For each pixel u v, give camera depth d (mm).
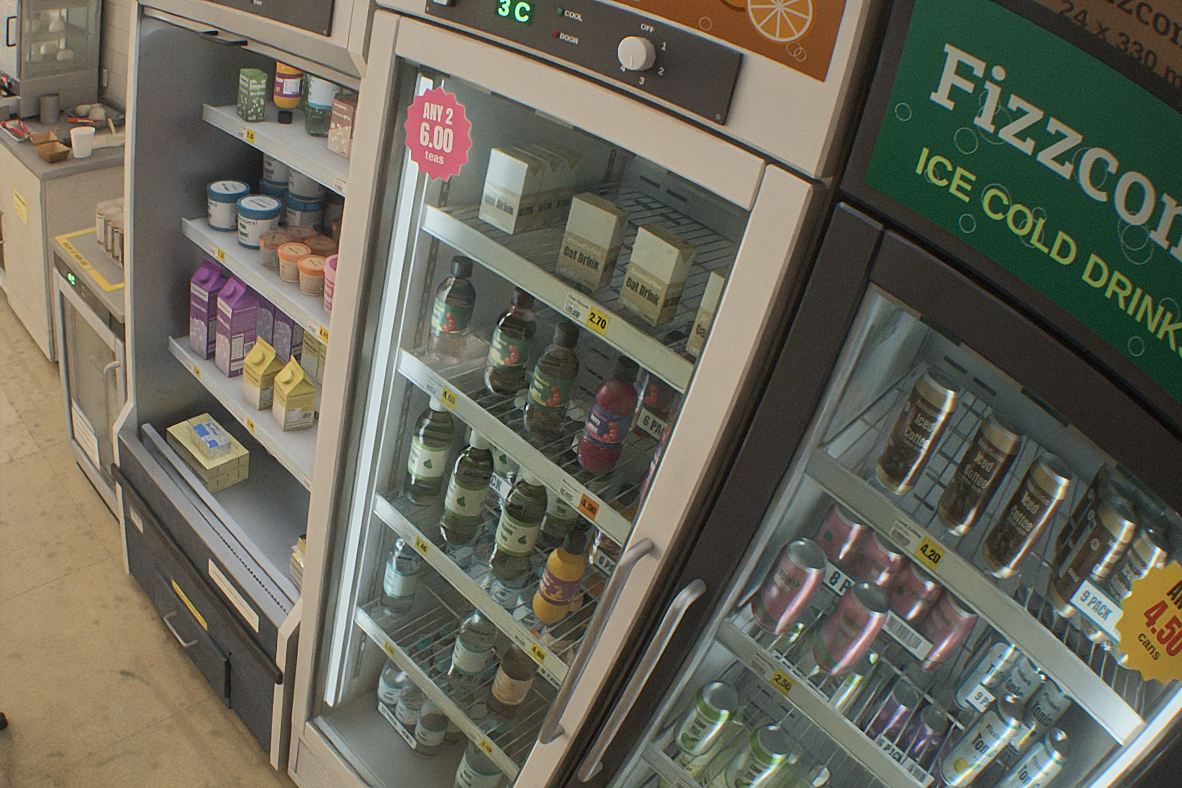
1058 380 494
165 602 2195
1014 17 415
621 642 982
